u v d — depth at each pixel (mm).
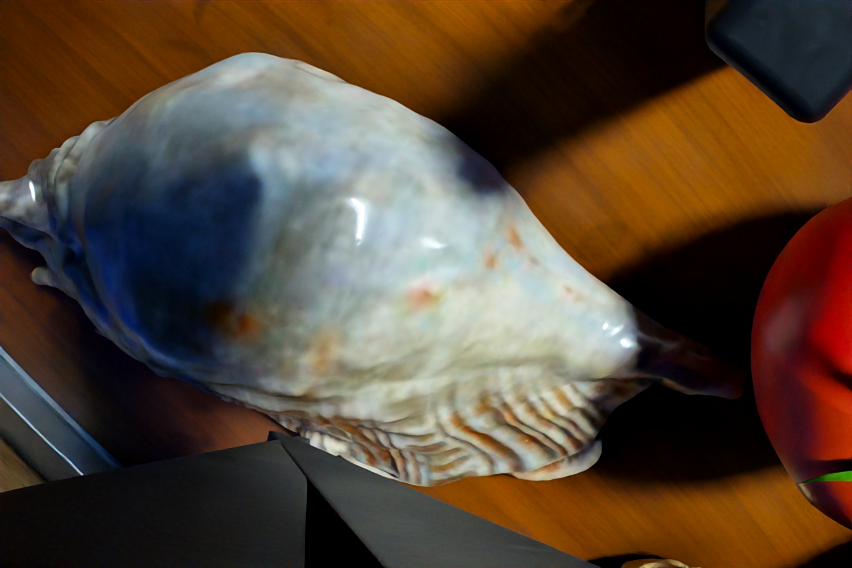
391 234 88
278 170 82
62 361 191
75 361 189
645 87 96
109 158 84
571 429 138
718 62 89
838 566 155
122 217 81
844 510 90
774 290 86
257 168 80
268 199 82
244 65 83
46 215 109
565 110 103
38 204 107
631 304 116
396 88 107
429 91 107
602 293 111
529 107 104
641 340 113
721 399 134
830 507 93
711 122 97
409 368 104
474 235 94
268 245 84
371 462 168
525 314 105
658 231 114
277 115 81
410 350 99
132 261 84
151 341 91
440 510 56
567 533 176
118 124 86
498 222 97
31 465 223
